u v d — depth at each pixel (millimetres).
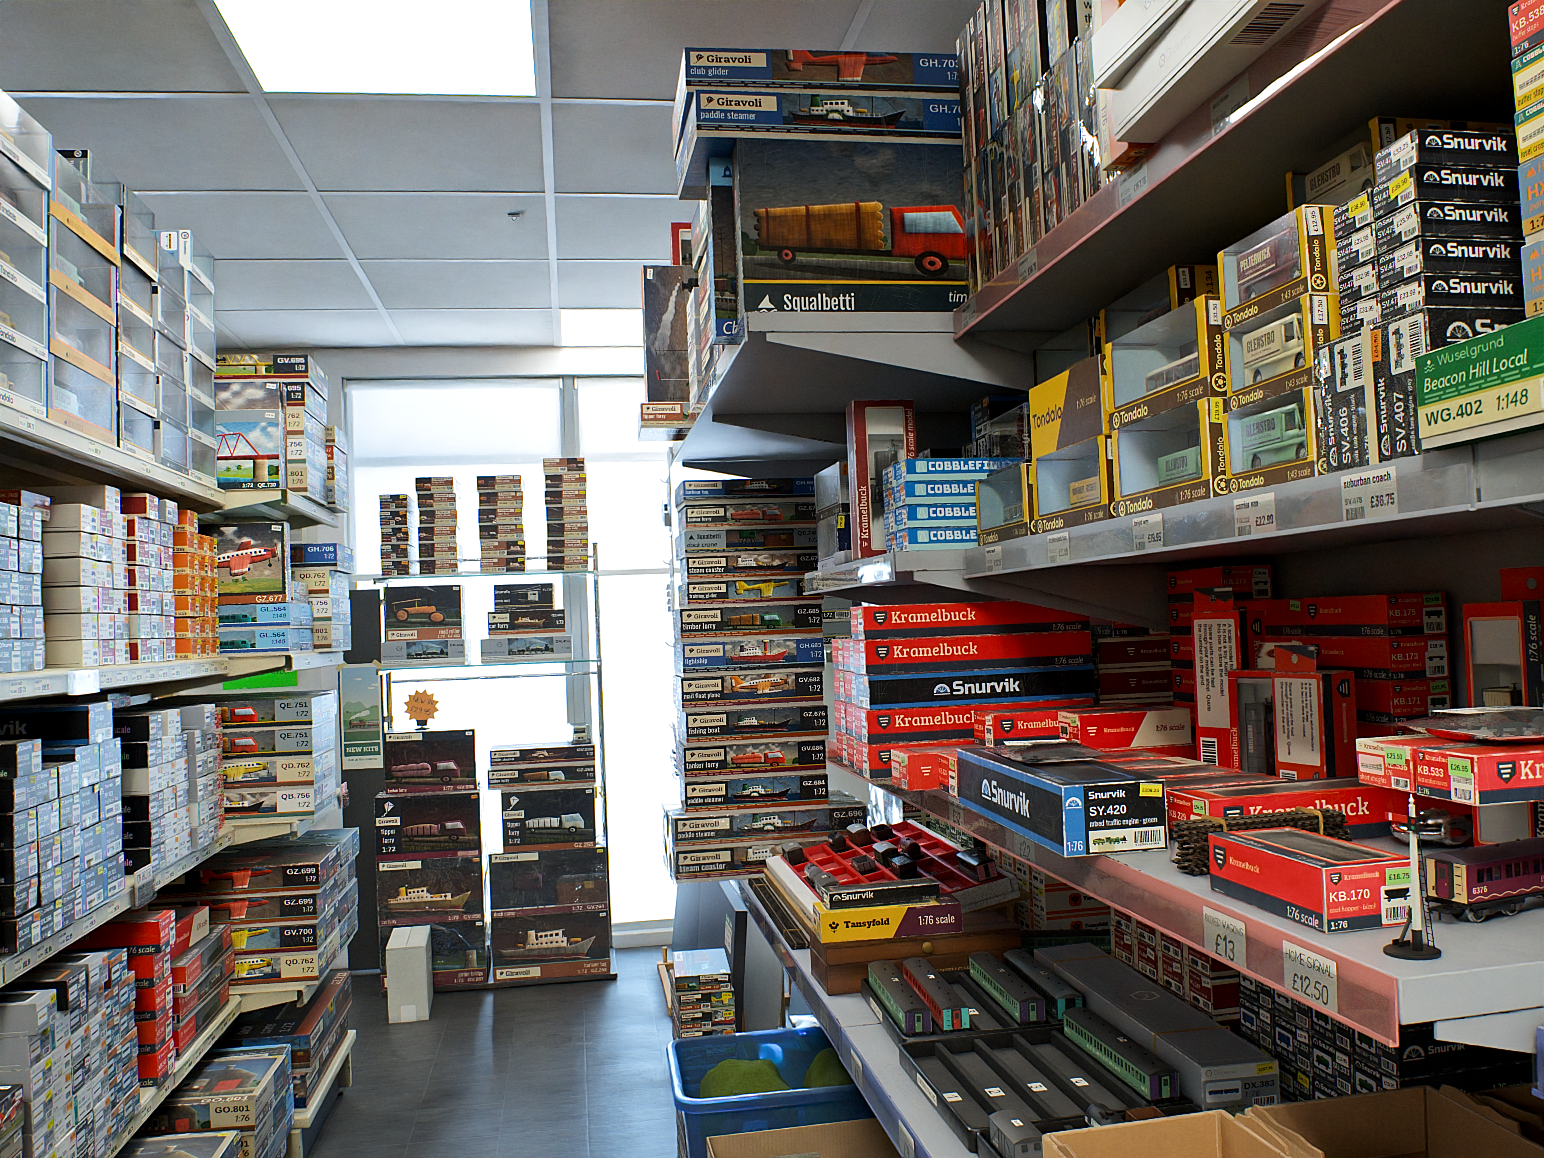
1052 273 1451
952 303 1815
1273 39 920
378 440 4947
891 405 1895
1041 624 1786
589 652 5081
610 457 5098
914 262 1808
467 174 3103
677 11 2316
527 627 4646
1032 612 1785
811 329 1701
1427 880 846
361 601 4780
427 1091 3460
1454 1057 1162
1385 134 947
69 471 2444
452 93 2627
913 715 1748
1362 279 860
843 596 2364
